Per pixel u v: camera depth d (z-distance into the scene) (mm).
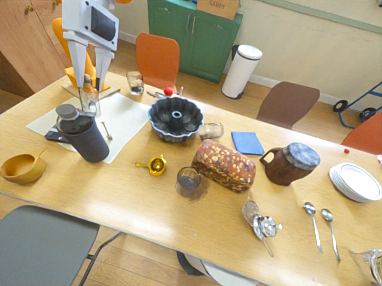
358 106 2504
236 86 2073
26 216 671
